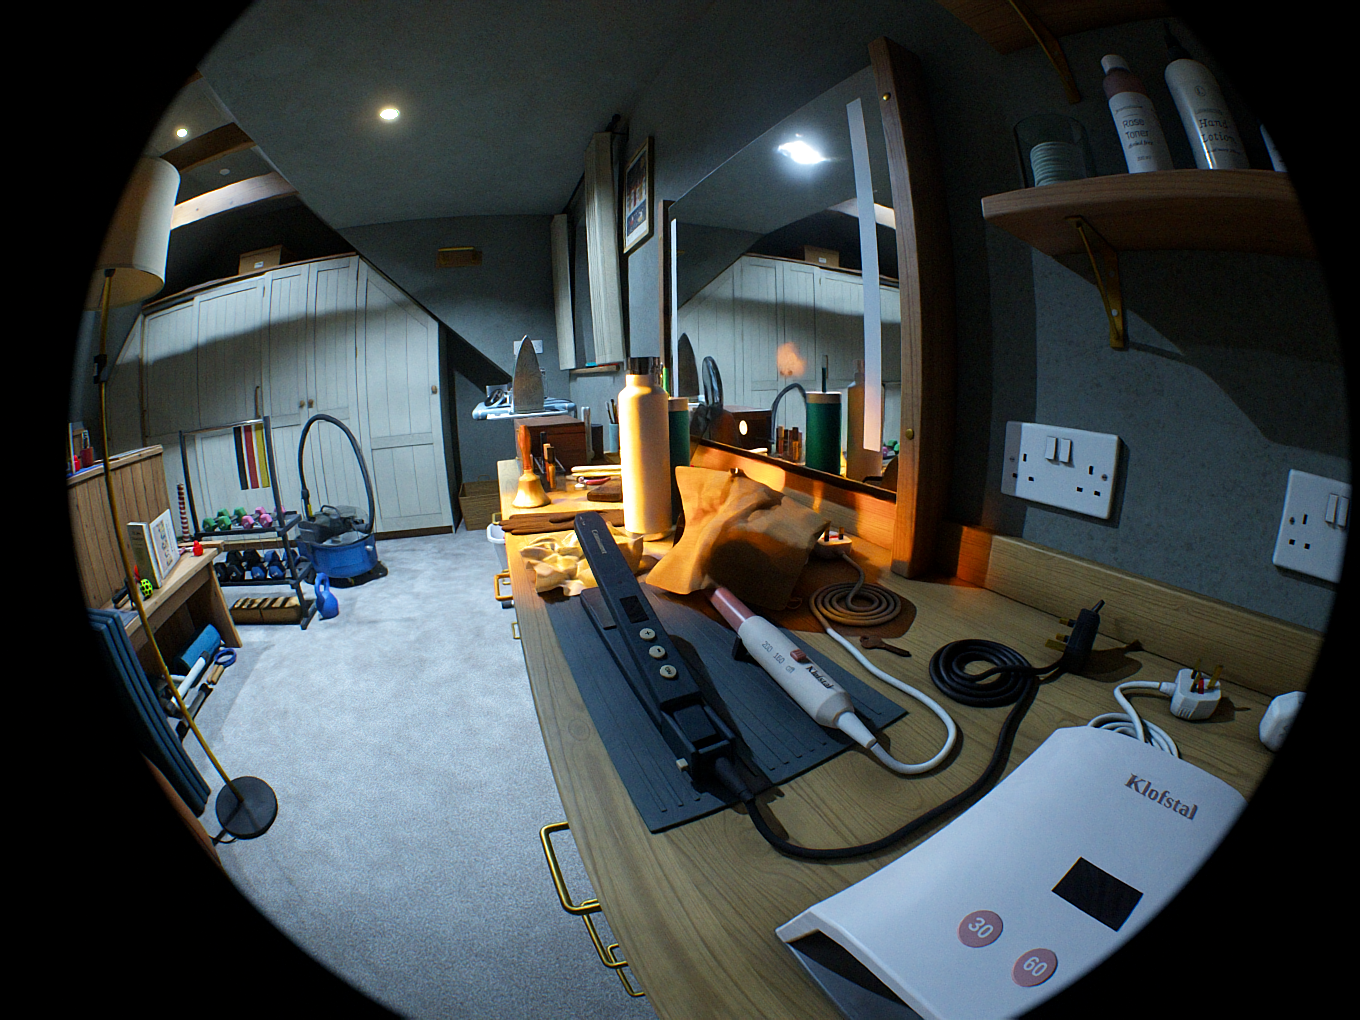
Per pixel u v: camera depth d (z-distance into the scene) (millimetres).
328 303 2234
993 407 483
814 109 583
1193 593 246
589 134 1733
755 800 216
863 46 527
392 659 1403
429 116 1278
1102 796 102
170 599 729
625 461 687
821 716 284
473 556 2513
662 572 526
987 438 496
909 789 223
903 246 486
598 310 1805
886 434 566
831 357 647
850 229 573
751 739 288
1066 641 325
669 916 146
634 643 326
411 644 1531
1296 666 99
